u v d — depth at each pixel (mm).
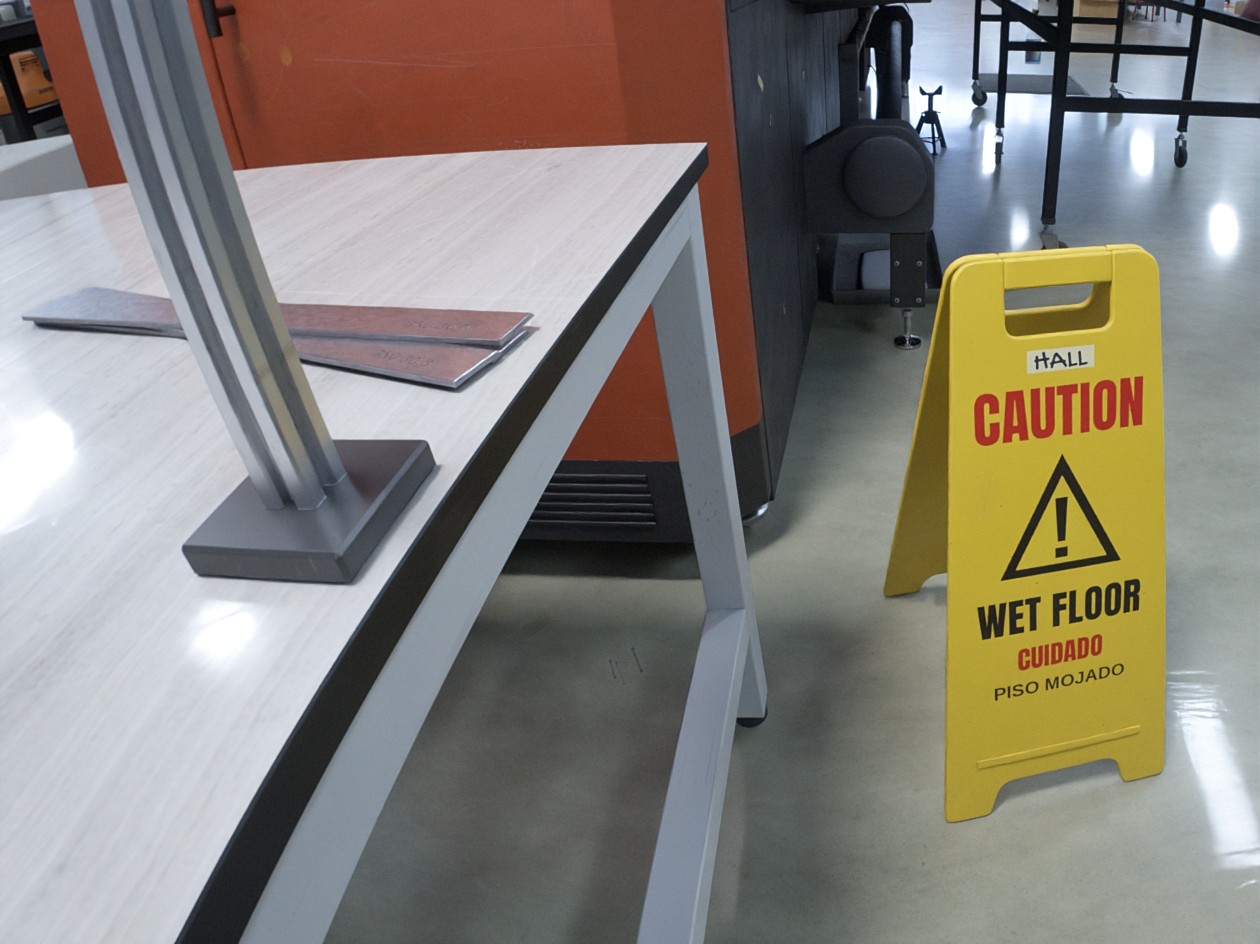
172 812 142
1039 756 862
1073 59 6098
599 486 1065
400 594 218
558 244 446
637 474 1060
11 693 160
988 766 847
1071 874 808
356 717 205
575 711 981
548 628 1102
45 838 129
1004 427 758
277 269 421
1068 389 763
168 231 174
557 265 418
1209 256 2398
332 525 213
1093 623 834
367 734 209
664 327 682
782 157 1325
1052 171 2104
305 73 778
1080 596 822
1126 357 769
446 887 763
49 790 139
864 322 1977
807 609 1150
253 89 782
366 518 218
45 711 157
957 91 4766
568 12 762
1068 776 914
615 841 830
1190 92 3151
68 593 194
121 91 155
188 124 171
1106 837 844
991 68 5599
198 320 186
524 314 344
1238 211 2796
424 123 813
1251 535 1290
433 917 732
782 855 825
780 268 1315
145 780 147
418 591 228
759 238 1116
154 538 219
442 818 835
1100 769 921
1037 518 789
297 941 164
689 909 574
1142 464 801
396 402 295
